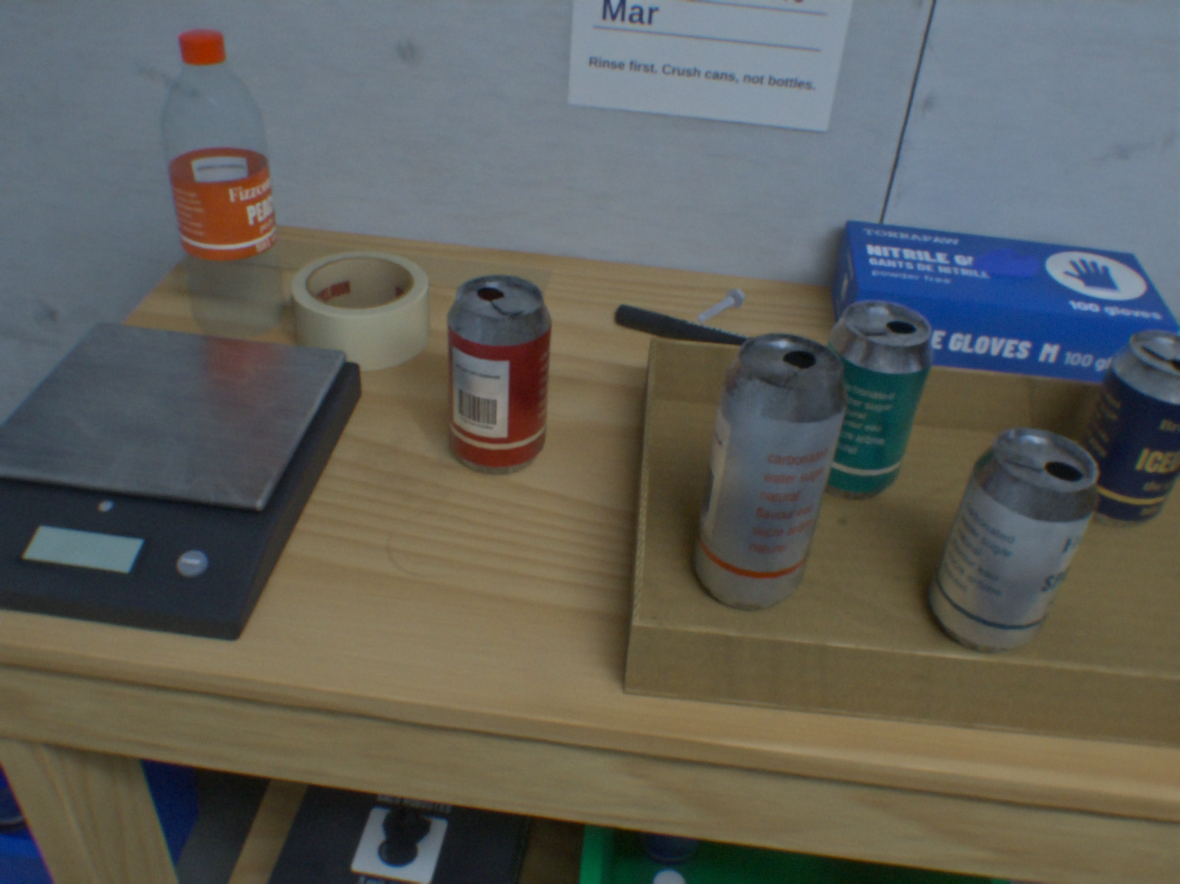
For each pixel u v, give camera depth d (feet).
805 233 3.087
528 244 3.210
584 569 2.142
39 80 3.070
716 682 1.857
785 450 1.800
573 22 2.802
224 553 1.974
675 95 2.886
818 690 1.849
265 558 1.993
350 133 3.063
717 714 1.873
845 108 2.861
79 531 1.987
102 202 3.287
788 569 1.985
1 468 2.047
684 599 2.075
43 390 2.252
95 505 2.031
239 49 2.952
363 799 3.749
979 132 2.856
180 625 1.908
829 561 2.188
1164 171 2.857
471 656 1.942
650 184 3.053
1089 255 2.925
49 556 1.949
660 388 2.590
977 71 2.762
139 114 3.100
